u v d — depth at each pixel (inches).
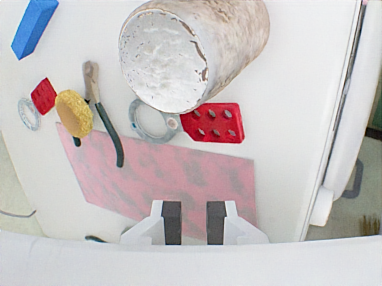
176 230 6.13
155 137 13.10
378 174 40.30
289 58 9.69
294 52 9.54
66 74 13.33
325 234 31.88
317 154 11.18
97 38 11.68
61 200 19.88
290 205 12.76
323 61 9.39
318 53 9.31
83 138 15.05
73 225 21.22
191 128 11.89
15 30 13.19
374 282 4.32
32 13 10.86
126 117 13.32
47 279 3.57
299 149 11.26
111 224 18.68
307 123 10.64
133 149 14.08
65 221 21.48
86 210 19.05
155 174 14.40
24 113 16.39
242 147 12.05
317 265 4.62
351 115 18.76
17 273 3.45
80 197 18.47
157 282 4.00
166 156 13.56
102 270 4.00
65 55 12.75
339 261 4.73
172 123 12.13
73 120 12.77
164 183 14.50
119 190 16.11
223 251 4.75
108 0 10.62
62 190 19.03
